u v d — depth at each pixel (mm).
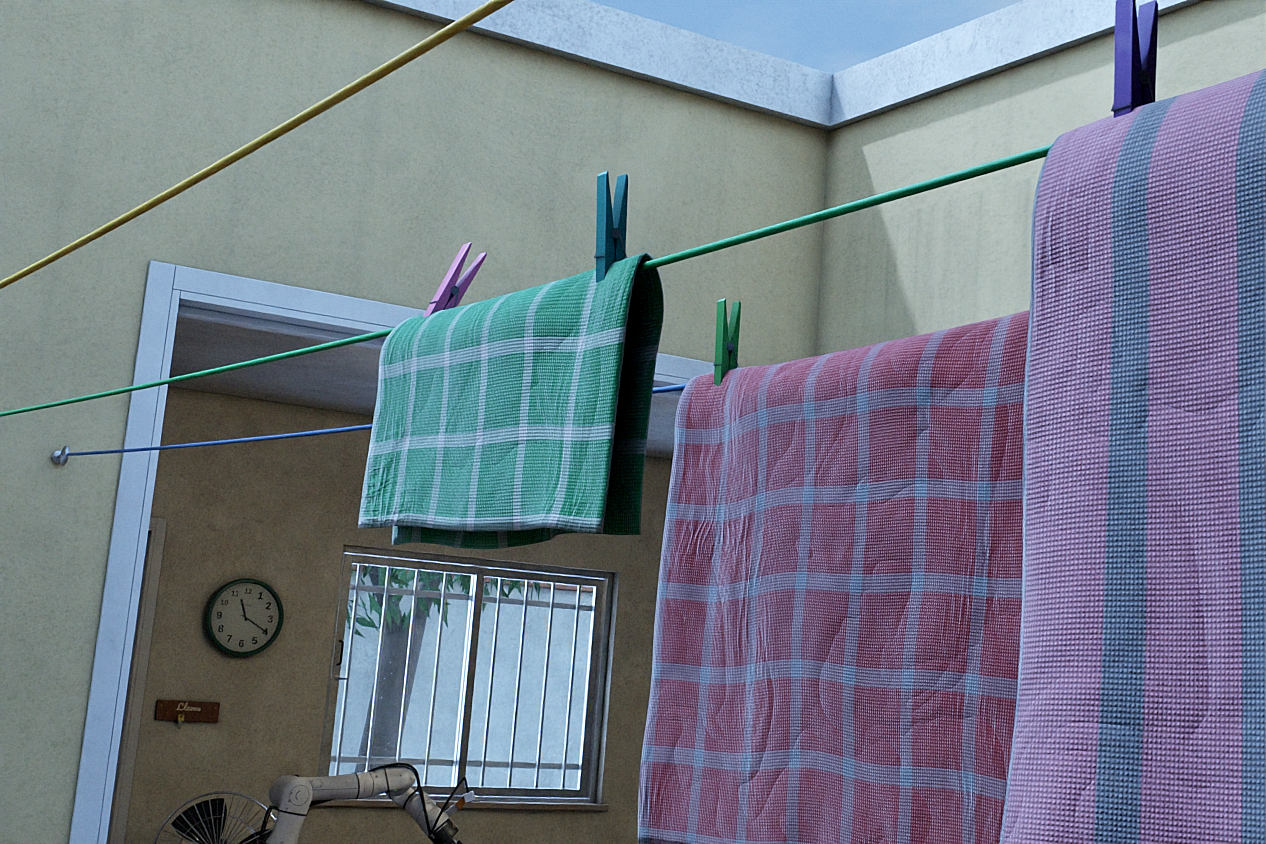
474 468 1085
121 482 2661
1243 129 657
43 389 2621
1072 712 665
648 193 3270
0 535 2561
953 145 3229
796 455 1221
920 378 1132
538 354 1051
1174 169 677
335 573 7183
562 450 1015
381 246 2956
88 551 2626
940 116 3272
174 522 6847
